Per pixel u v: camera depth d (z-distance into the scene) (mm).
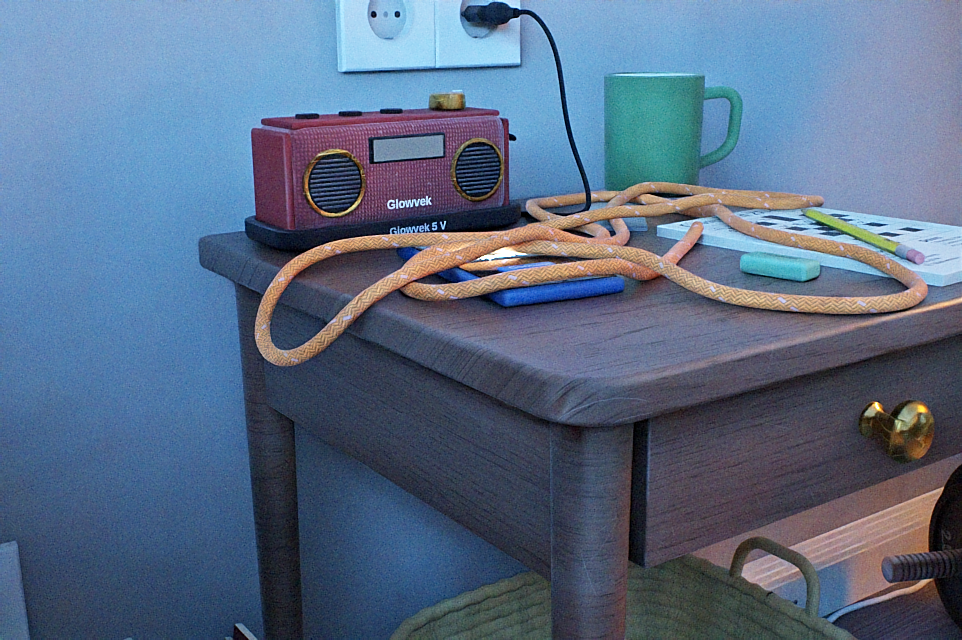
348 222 750
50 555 819
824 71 1186
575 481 502
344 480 950
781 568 1302
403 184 766
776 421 566
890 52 1242
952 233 741
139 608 867
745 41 1112
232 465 888
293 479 831
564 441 500
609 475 500
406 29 889
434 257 618
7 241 758
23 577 811
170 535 870
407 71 905
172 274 828
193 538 881
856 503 1378
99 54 767
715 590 943
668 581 975
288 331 752
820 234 741
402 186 766
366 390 671
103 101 775
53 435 802
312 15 849
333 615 972
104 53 769
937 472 1468
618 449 499
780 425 569
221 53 816
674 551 542
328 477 940
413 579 1013
